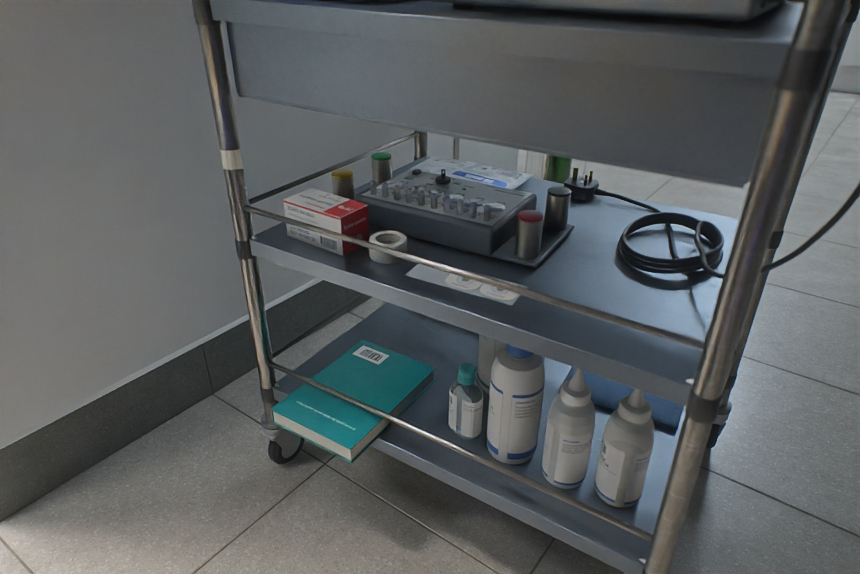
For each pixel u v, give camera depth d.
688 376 0.594
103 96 0.910
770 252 0.910
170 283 1.095
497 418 0.811
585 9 0.540
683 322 0.677
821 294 1.618
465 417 0.856
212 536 0.954
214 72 0.739
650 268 0.770
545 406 0.948
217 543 0.944
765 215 0.476
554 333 0.656
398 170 1.109
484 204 0.848
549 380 1.004
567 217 0.857
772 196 0.468
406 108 0.639
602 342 0.642
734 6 0.479
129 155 0.966
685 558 0.929
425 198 0.865
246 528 0.968
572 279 0.760
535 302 0.711
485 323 0.684
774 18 0.549
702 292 0.735
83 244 0.952
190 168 1.057
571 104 0.544
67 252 0.936
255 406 1.214
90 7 0.863
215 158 1.091
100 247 0.974
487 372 0.951
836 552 0.945
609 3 0.526
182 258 1.099
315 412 0.892
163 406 1.157
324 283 1.415
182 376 1.170
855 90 3.654
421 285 0.743
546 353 0.655
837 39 0.767
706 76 0.479
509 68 0.561
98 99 0.906
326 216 0.796
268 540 0.948
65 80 0.865
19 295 0.902
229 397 1.237
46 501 1.014
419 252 0.821
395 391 0.935
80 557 0.925
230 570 0.904
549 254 0.819
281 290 1.320
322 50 0.667
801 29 0.419
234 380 1.284
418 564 0.914
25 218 0.877
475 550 0.935
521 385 0.772
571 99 0.542
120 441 1.106
